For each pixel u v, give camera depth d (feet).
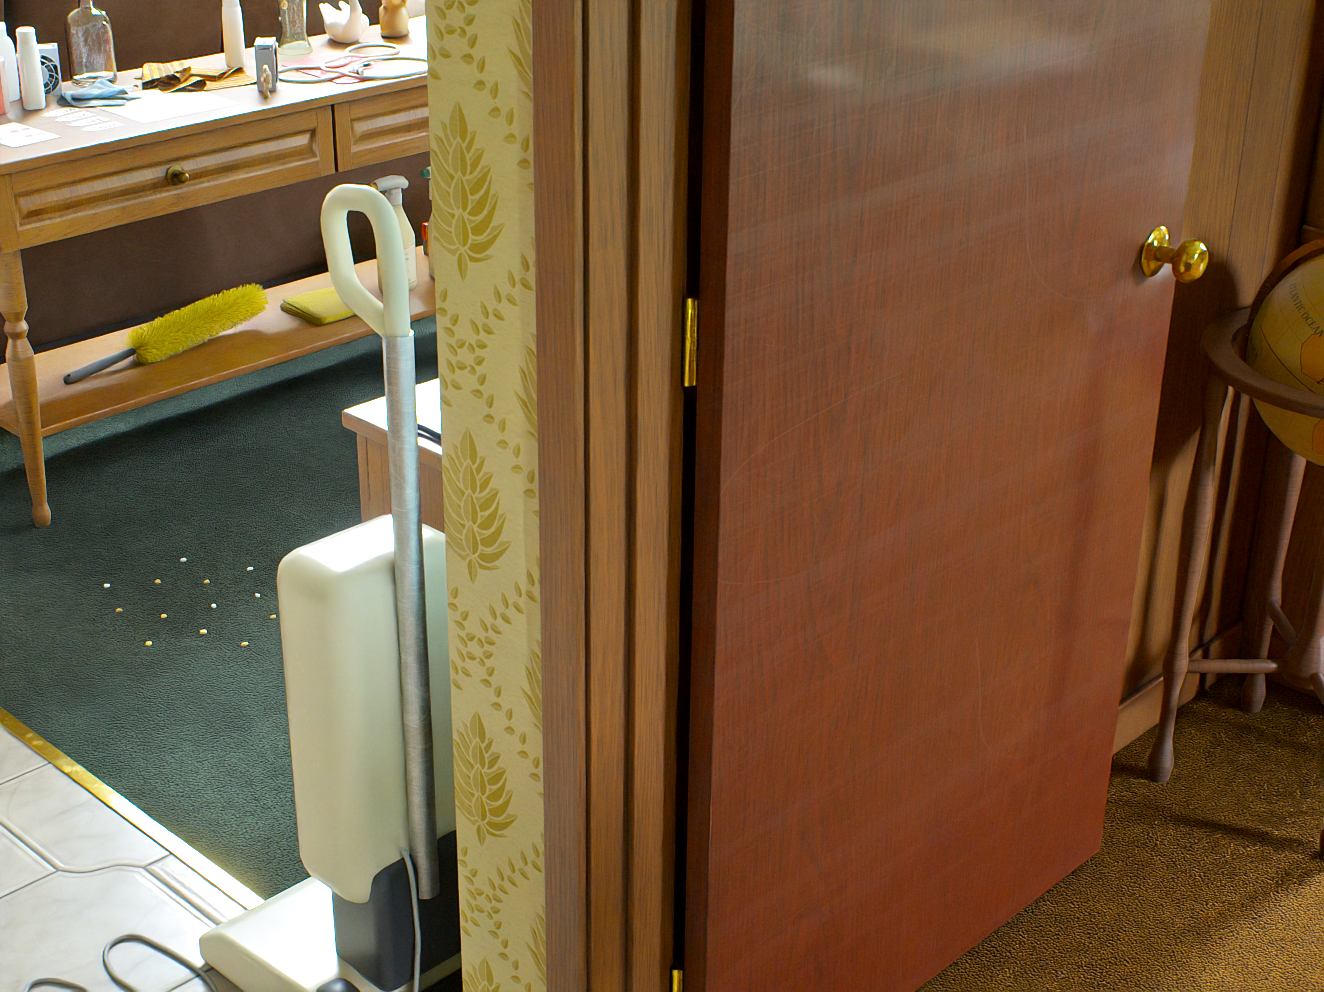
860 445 6.817
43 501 12.375
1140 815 9.705
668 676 6.675
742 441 6.320
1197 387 9.653
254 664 10.922
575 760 6.500
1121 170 7.526
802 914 7.529
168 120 12.102
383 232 6.781
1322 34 9.453
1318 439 8.815
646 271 5.897
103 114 12.217
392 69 13.358
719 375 6.158
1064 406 7.775
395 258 6.814
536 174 5.741
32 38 12.159
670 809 6.929
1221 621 10.766
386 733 7.602
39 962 8.574
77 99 12.491
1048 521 7.974
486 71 5.827
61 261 14.614
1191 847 9.466
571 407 5.955
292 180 12.790
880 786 7.656
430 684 7.697
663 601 6.524
